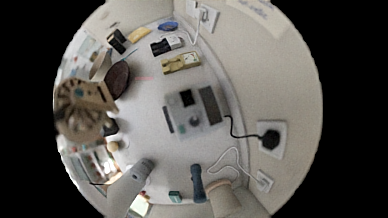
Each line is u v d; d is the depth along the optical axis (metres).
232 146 0.246
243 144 0.213
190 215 0.134
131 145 0.246
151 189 0.232
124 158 0.242
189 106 0.182
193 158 0.244
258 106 0.132
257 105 0.135
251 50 0.089
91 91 0.064
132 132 0.248
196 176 0.179
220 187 0.195
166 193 0.232
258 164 0.144
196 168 0.213
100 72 0.178
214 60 0.218
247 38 0.079
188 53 0.240
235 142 0.246
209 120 0.180
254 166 0.164
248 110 0.172
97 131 0.061
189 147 0.246
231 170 0.239
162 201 0.226
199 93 0.183
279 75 0.058
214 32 0.149
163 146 0.246
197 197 0.099
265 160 0.115
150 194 0.229
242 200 0.128
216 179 0.237
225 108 0.253
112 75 0.240
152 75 0.259
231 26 0.089
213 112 0.181
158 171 0.240
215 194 0.170
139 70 0.261
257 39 0.061
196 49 0.265
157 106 0.253
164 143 0.247
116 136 0.247
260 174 0.116
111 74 0.234
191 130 0.180
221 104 0.253
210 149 0.246
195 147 0.246
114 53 0.271
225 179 0.229
